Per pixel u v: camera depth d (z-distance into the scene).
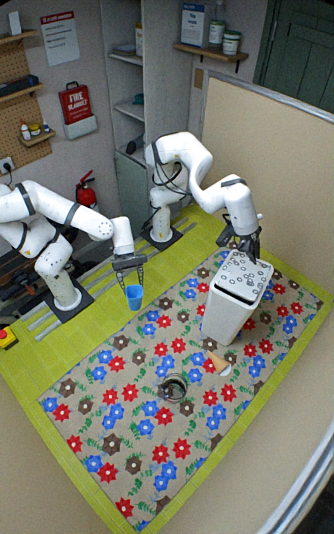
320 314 1.268
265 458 0.521
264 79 1.398
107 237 0.897
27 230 0.945
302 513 0.256
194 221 1.629
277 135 1.079
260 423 0.827
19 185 0.796
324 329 1.051
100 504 0.818
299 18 1.056
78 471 0.875
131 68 1.742
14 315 2.020
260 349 1.161
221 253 1.481
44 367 1.091
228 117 1.194
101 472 0.877
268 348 1.164
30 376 1.067
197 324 1.225
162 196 1.262
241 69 1.443
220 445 0.939
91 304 1.275
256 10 1.174
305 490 0.274
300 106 0.930
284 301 1.307
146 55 1.371
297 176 1.122
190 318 1.242
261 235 1.466
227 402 1.030
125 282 1.354
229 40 1.254
